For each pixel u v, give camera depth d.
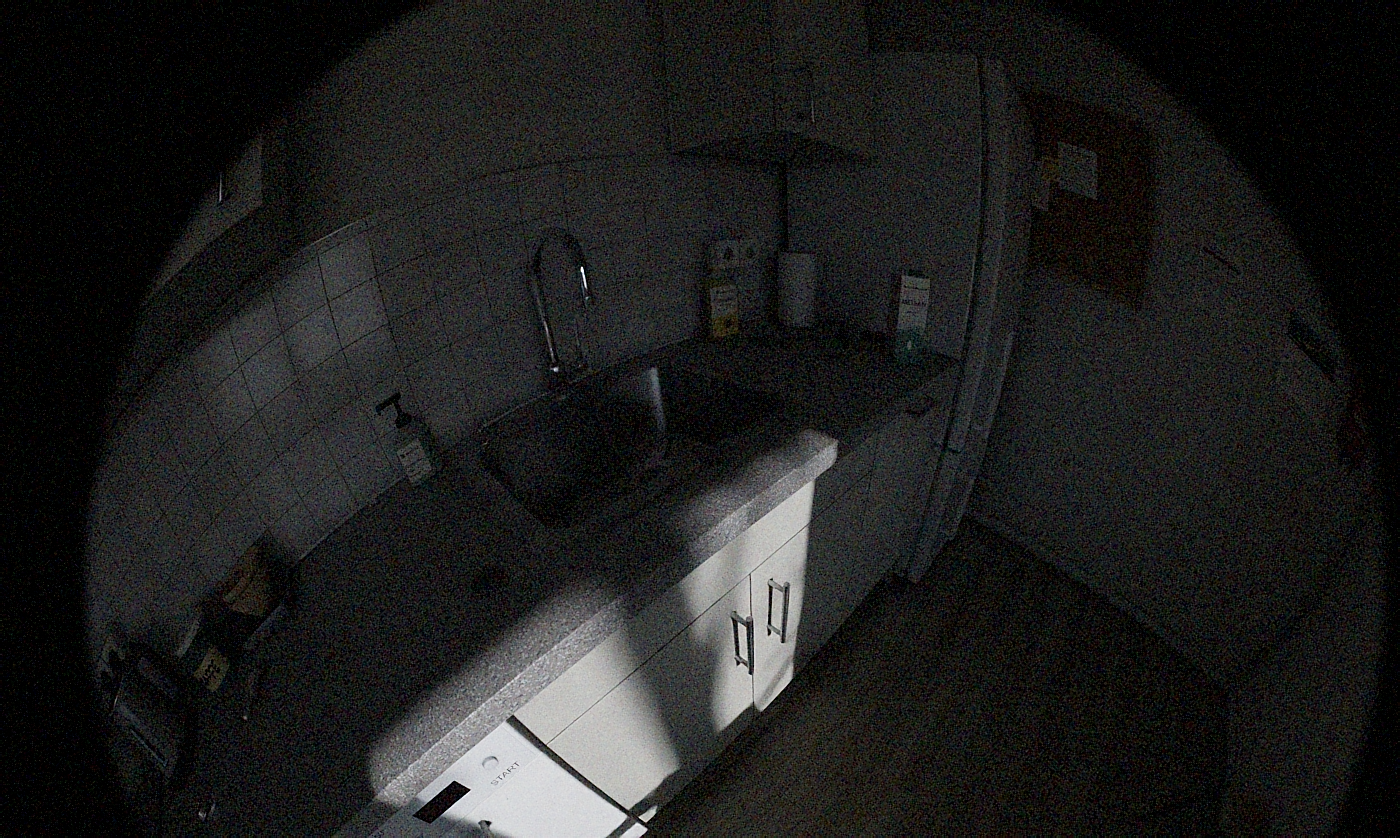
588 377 0.841
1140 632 1.296
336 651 0.357
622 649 0.515
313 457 0.452
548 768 0.488
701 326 1.019
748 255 0.939
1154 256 0.539
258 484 0.365
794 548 0.751
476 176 0.395
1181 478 0.913
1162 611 1.205
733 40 0.304
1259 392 0.438
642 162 0.593
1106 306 0.825
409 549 0.480
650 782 0.791
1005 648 1.345
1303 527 0.410
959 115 0.419
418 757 0.281
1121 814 0.815
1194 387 0.696
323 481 0.489
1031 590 1.521
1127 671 1.183
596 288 0.742
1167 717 0.994
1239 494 0.690
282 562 0.459
